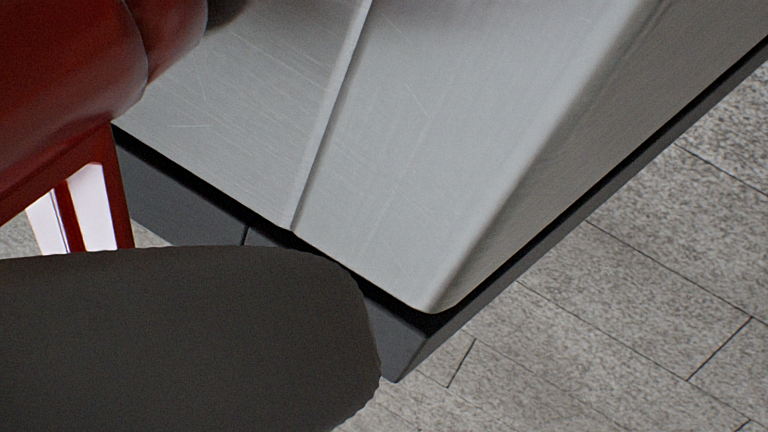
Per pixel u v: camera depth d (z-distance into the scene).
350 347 0.141
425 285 0.376
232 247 0.142
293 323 0.138
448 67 0.292
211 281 0.136
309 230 0.388
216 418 0.134
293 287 0.139
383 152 0.333
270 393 0.136
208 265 0.137
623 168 0.441
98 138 0.321
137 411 0.132
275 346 0.136
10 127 0.287
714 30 0.329
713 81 0.456
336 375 0.140
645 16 0.252
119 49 0.297
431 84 0.300
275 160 0.367
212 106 0.362
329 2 0.297
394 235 0.363
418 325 0.414
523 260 0.435
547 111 0.286
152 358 0.132
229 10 0.321
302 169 0.363
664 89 0.350
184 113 0.374
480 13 0.273
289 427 0.138
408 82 0.305
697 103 0.453
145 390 0.132
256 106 0.350
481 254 0.353
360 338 0.142
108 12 0.290
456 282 0.370
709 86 0.455
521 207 0.331
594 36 0.260
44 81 0.287
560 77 0.275
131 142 0.426
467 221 0.337
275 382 0.136
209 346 0.134
